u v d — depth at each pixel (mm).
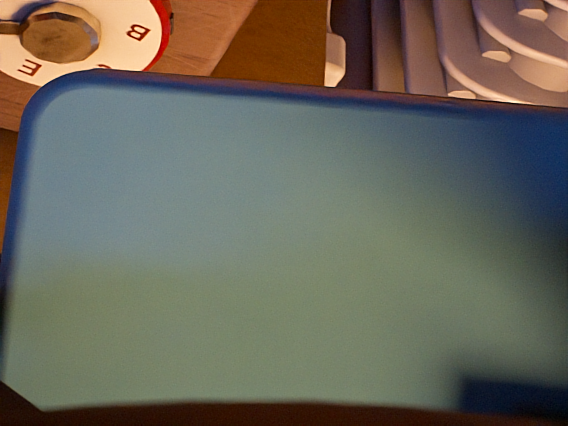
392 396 133
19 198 137
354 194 134
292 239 134
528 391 132
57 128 136
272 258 134
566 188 132
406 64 782
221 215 135
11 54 408
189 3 403
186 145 135
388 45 864
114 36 400
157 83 136
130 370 135
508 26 699
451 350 133
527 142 133
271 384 134
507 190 133
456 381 133
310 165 134
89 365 135
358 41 900
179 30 413
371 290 134
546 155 133
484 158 133
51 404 136
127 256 135
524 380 132
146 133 136
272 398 134
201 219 135
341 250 134
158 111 136
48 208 136
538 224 133
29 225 136
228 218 135
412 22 820
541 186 133
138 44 403
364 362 133
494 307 133
